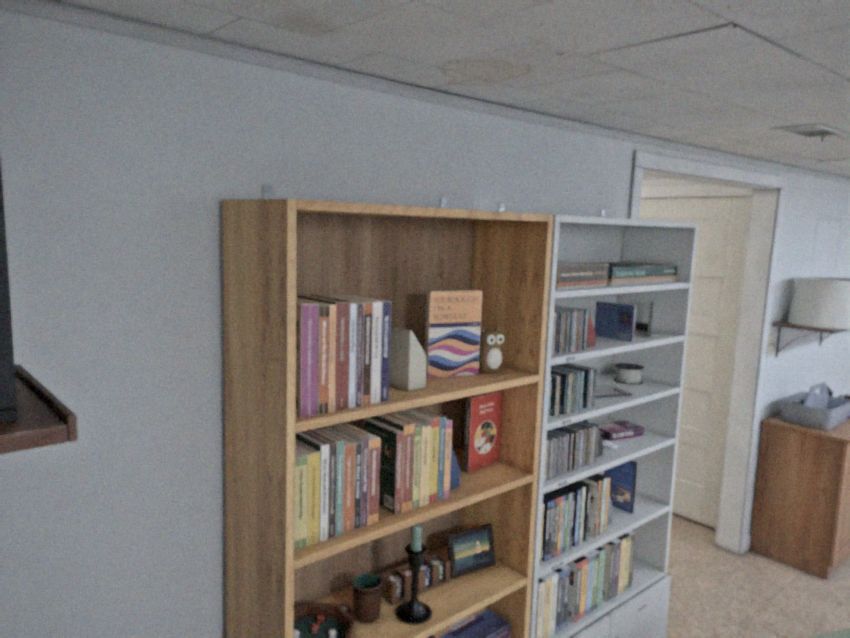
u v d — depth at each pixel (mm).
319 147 1580
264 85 1467
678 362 2327
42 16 1176
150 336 1373
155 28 1285
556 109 2006
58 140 1218
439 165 1843
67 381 1281
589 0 1059
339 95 1598
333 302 1340
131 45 1279
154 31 1291
